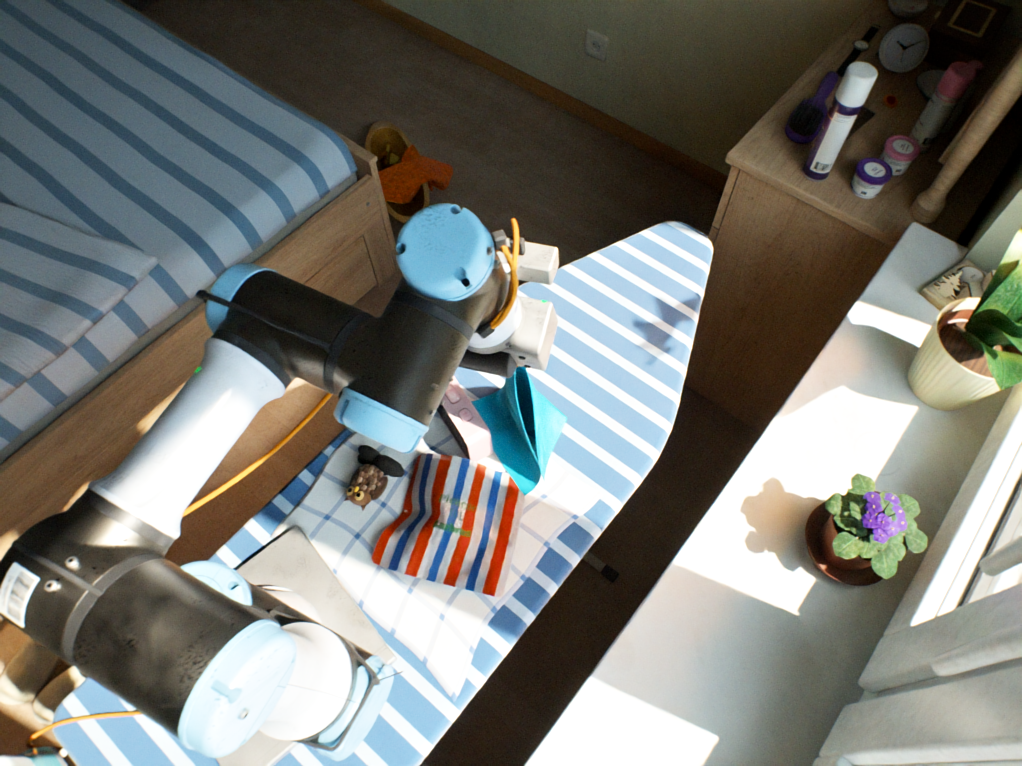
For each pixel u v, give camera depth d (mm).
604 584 1694
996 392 979
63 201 1613
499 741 1526
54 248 1490
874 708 661
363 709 576
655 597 843
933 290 1051
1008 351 908
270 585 807
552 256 581
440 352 453
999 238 1034
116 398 1558
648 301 1028
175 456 430
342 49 2750
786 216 1319
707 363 1825
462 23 2605
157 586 385
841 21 1713
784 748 760
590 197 2333
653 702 785
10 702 1535
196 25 2847
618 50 2226
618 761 756
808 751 758
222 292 476
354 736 585
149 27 1937
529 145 2462
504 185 2365
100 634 366
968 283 1057
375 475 856
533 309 583
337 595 801
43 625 376
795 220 1312
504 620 803
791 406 971
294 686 470
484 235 439
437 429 926
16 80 1842
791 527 885
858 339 1026
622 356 980
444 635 795
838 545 779
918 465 925
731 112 2113
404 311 450
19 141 1720
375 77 2660
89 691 768
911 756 553
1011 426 838
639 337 996
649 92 2264
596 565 1695
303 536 836
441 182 2304
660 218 2284
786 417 963
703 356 1815
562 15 2272
